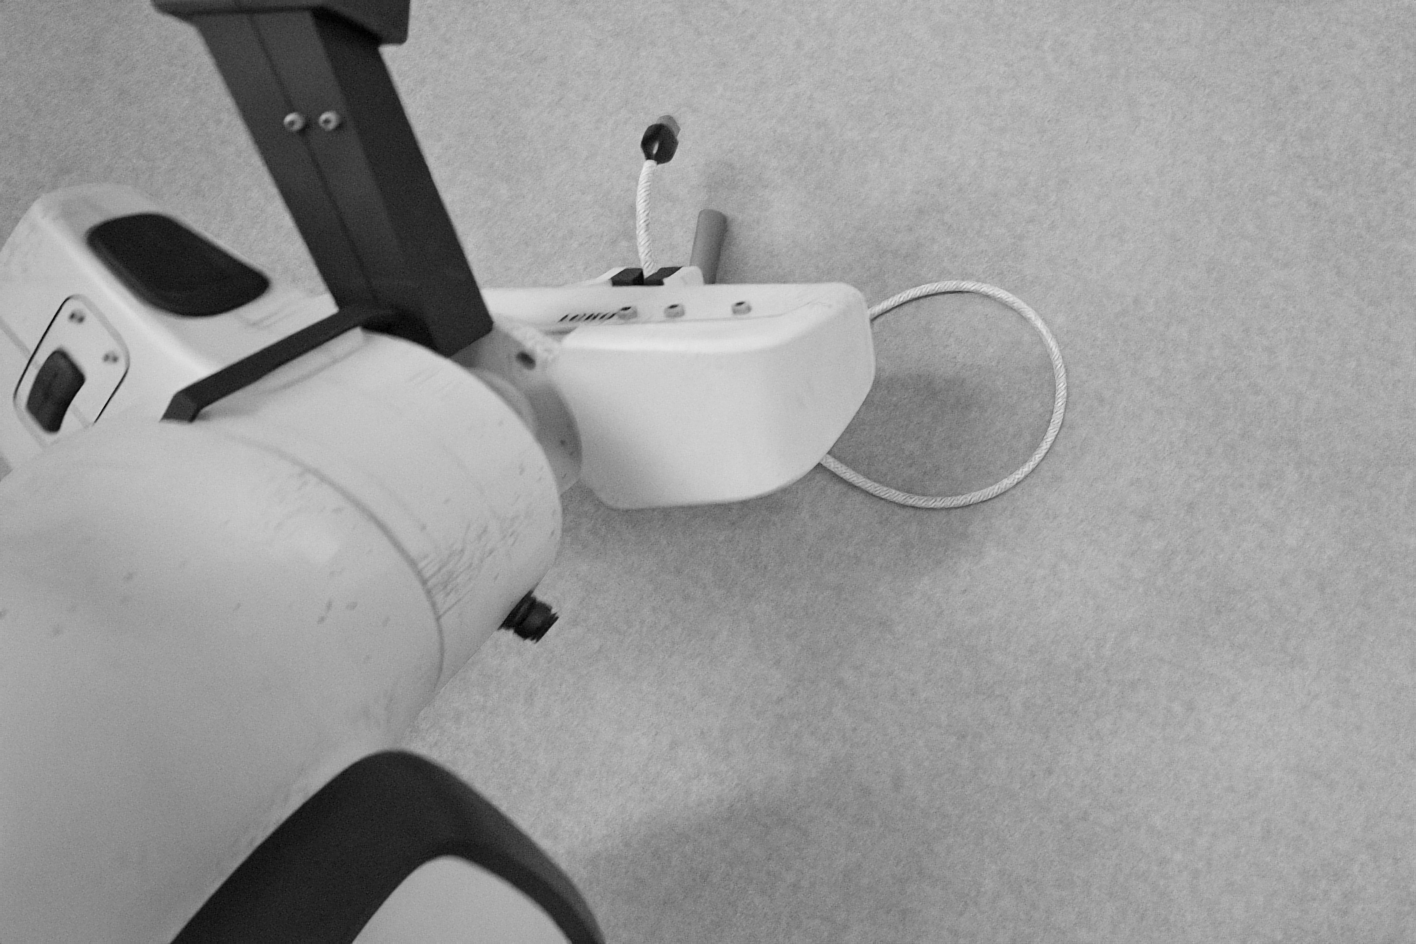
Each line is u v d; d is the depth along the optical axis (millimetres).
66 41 436
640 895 382
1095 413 406
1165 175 420
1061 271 414
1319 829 382
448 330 241
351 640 177
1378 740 386
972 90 426
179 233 207
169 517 162
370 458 190
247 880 147
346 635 176
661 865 383
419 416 205
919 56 429
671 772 388
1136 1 431
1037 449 400
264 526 170
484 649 396
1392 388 405
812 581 398
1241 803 383
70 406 198
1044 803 384
